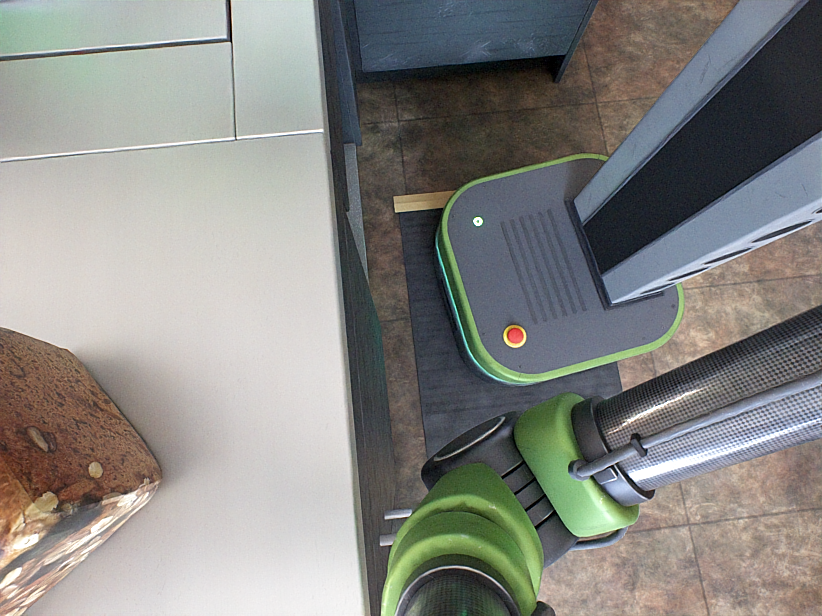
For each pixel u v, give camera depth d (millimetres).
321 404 284
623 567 1061
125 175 314
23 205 308
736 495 1096
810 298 1197
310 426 282
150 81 329
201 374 287
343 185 434
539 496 301
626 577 1057
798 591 1055
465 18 1056
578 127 1290
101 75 329
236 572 265
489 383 1138
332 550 268
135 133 320
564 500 285
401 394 1134
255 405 284
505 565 201
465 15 1047
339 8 756
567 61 1233
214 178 314
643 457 256
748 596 1052
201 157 317
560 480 280
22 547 178
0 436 182
